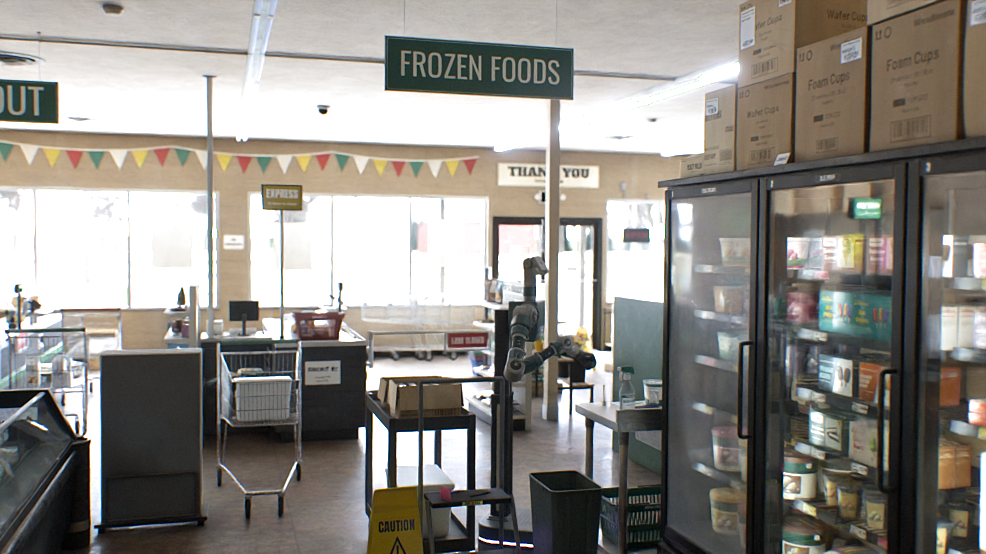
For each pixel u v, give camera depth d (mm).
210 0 5597
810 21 3359
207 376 8253
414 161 13864
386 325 13842
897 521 2767
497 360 4935
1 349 7614
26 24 6279
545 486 4364
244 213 13215
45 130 12355
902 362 2750
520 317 4706
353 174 13623
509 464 4975
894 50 2846
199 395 5594
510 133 12261
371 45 6832
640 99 8764
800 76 3297
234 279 13210
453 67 5086
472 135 12518
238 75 8117
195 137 12994
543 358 4610
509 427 4962
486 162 14178
